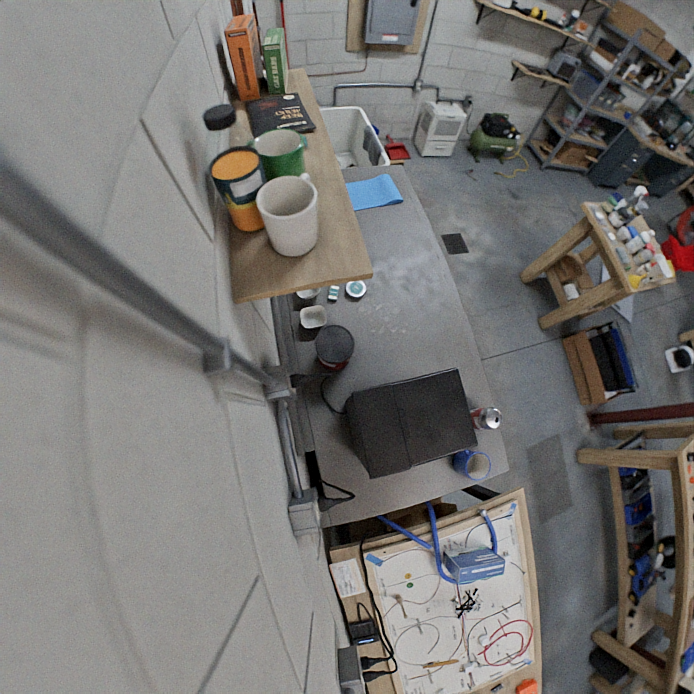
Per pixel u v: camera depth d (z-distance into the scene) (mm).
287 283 404
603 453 1358
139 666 62
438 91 1898
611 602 1210
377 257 952
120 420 120
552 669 1055
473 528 720
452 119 1948
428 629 616
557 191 2386
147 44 148
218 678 99
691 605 493
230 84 557
